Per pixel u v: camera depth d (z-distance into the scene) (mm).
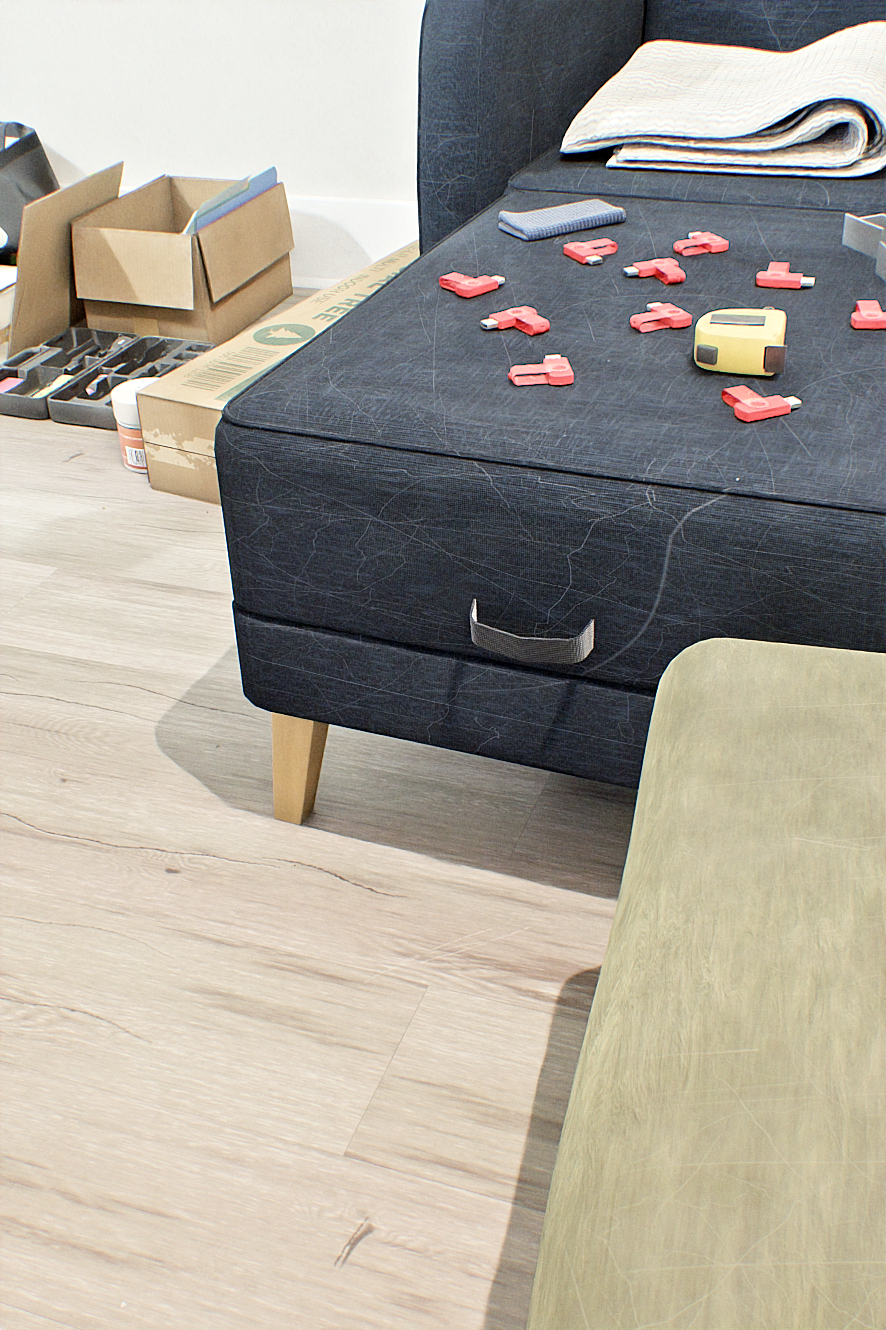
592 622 1148
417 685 1254
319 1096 1158
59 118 2841
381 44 2577
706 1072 650
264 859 1403
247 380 2045
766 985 694
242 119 2727
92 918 1342
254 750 1553
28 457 2210
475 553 1160
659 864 782
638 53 2017
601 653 1162
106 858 1413
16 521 2030
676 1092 641
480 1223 1055
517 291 1396
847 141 1722
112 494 2091
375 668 1262
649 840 808
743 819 802
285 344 2158
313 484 1188
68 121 2838
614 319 1319
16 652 1739
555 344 1276
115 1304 1012
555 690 1200
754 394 1145
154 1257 1042
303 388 1221
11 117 2872
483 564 1162
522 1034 1204
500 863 1384
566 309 1346
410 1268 1026
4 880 1392
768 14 2130
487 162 1785
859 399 1156
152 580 1874
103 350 2568
